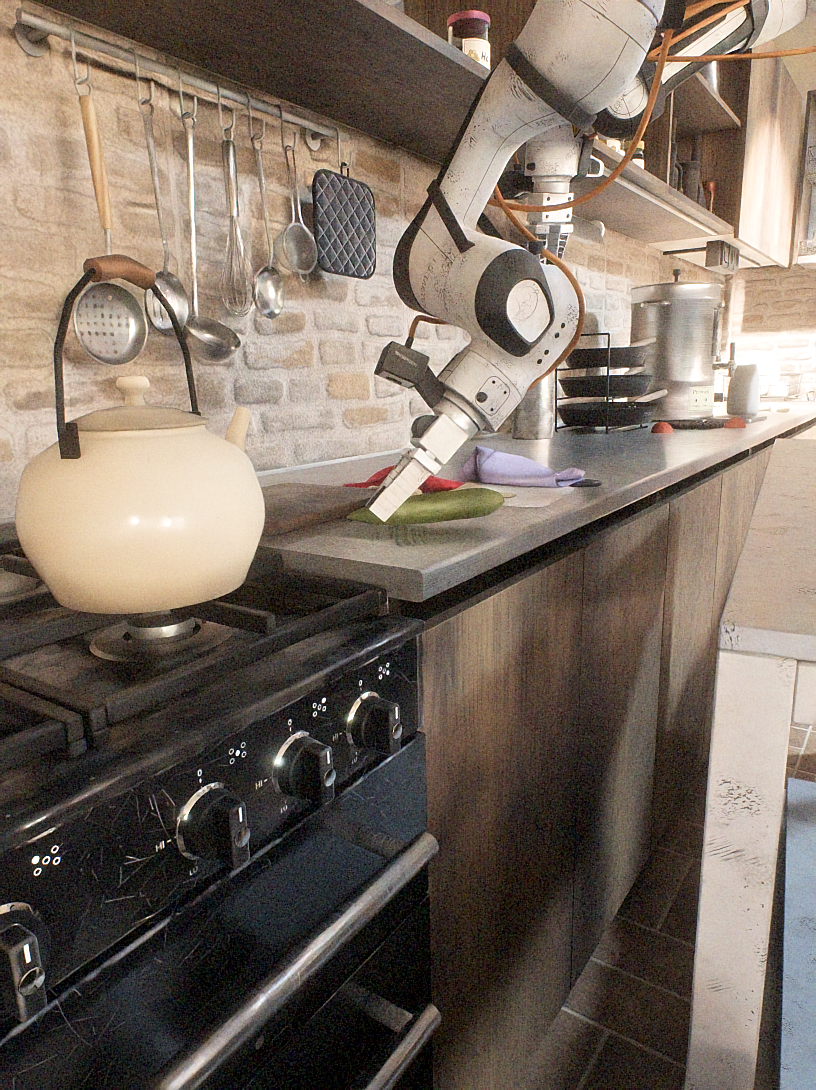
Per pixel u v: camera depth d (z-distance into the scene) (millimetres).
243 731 486
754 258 3257
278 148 1273
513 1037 1008
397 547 744
